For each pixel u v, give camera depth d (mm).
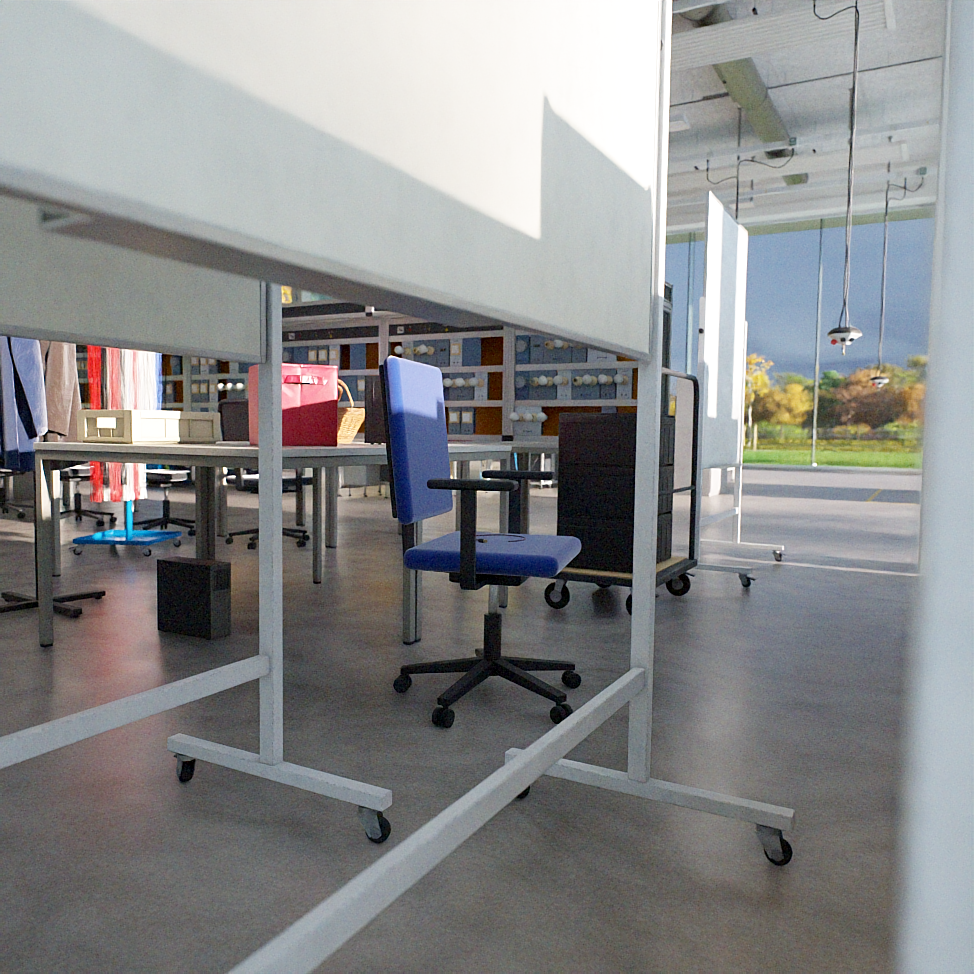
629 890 1459
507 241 1059
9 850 1567
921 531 193
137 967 1232
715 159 17564
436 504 2537
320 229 742
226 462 2510
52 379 3589
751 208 19145
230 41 640
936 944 194
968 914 190
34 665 2783
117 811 1732
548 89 1146
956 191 184
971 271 184
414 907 1398
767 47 10792
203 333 1520
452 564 2263
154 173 584
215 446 2700
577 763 1755
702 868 1536
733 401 5159
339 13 752
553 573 2199
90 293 1316
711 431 4690
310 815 1726
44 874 1485
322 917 790
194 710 2360
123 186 563
